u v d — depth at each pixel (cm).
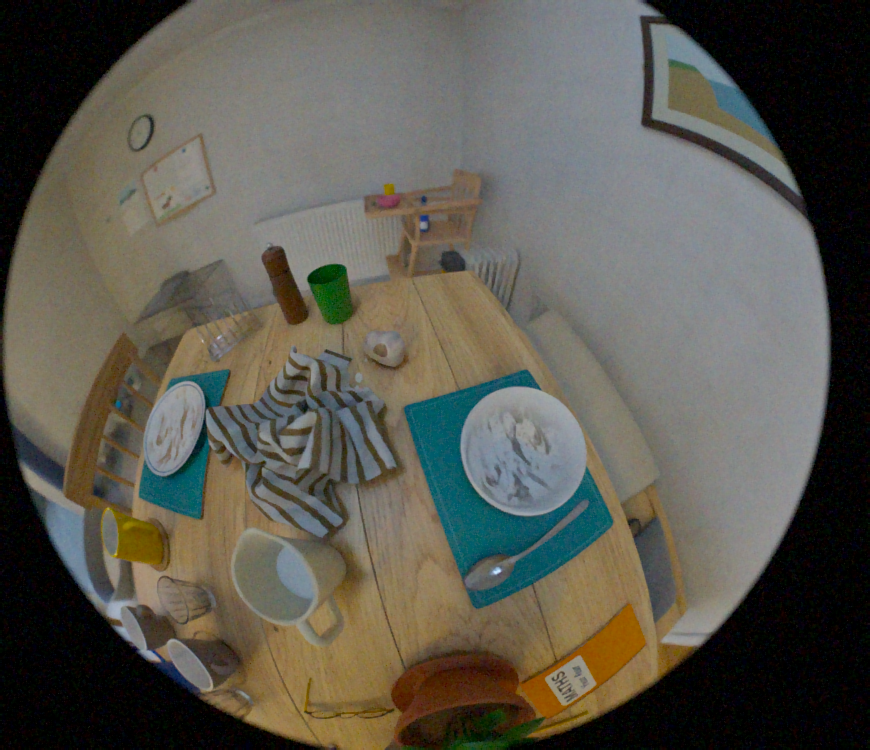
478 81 70.5
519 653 8.1
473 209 103.3
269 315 48.2
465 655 8.6
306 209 122.8
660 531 25.4
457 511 22.4
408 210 94.3
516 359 38.4
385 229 145.2
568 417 23.5
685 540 19.1
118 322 102.1
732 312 17.6
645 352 47.2
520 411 28.0
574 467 20.1
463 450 21.5
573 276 72.3
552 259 81.0
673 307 35.5
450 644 10.7
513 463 25.5
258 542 12.7
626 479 39.5
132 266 91.2
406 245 170.4
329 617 12.8
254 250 137.2
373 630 12.2
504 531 20.2
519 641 9.6
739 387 16.0
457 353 39.6
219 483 22.7
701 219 19.7
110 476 12.7
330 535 20.5
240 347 41.3
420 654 9.8
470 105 88.9
